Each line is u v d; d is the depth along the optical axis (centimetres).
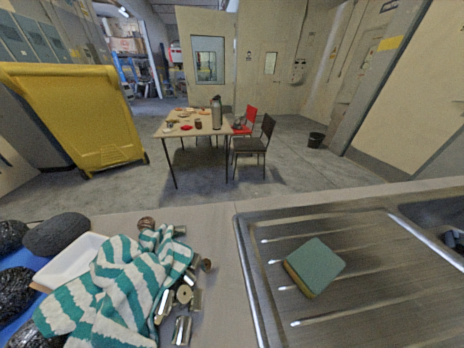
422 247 31.6
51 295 19.8
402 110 168.9
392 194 44.6
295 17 369.8
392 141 180.5
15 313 21.1
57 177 195.2
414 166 162.9
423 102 152.2
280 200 42.7
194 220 36.6
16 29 155.2
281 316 22.4
